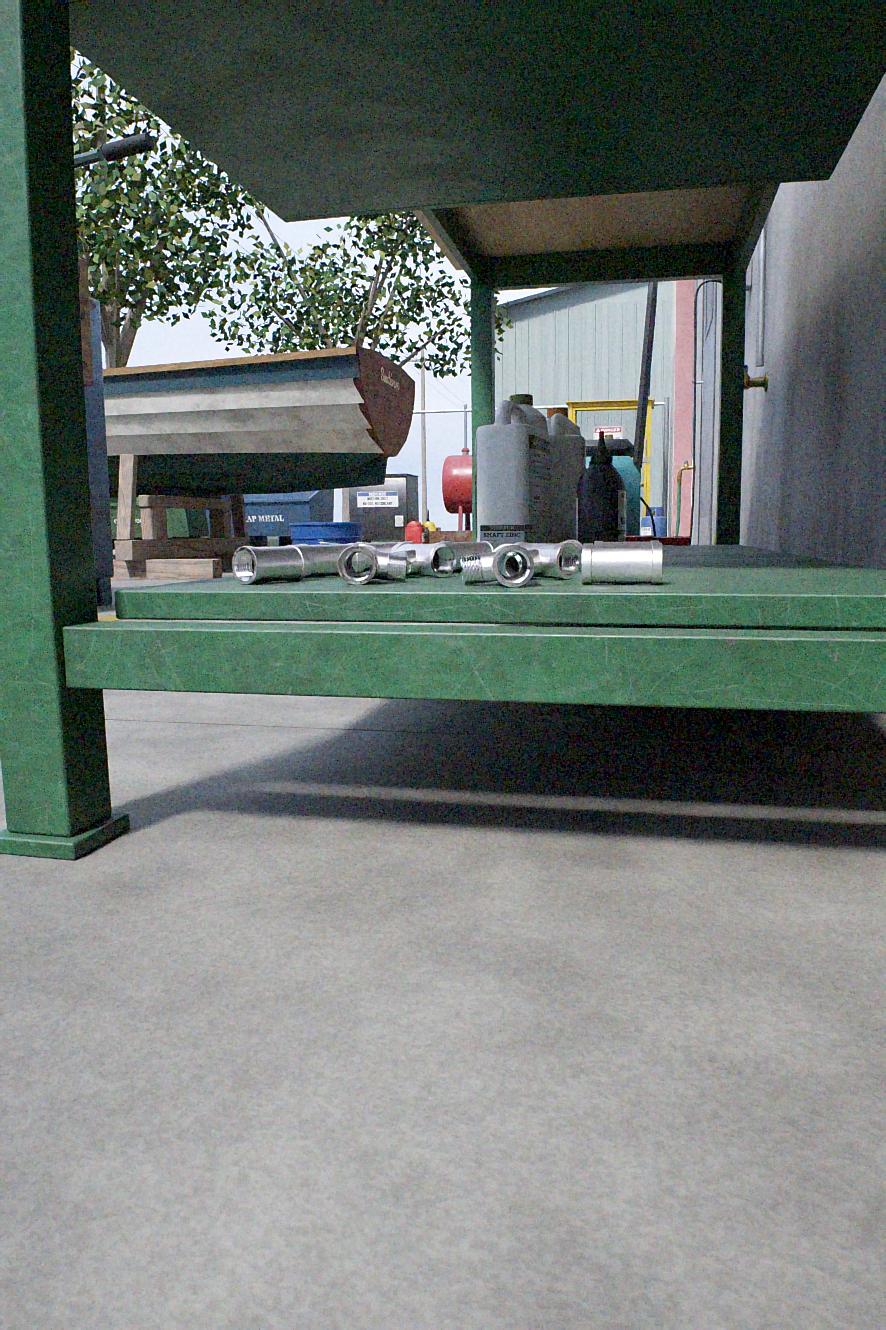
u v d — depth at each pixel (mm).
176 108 713
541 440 1567
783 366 1984
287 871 546
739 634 480
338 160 826
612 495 1473
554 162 835
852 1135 298
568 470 1699
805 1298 232
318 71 659
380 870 547
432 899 503
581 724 950
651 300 2494
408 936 457
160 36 604
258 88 683
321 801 688
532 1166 287
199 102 704
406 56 639
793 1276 240
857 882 517
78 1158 291
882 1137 296
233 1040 362
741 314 1949
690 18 589
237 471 4154
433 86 685
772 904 489
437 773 765
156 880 532
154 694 1150
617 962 426
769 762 787
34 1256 248
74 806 575
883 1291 233
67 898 505
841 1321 225
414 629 519
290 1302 234
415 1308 232
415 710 1033
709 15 585
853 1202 267
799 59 641
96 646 553
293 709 1045
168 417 3908
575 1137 301
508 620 542
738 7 575
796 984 401
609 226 1842
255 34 605
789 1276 240
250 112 724
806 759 795
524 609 539
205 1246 254
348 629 522
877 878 522
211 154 805
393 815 653
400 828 624
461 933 459
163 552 4226
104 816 608
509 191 909
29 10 503
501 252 2018
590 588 560
